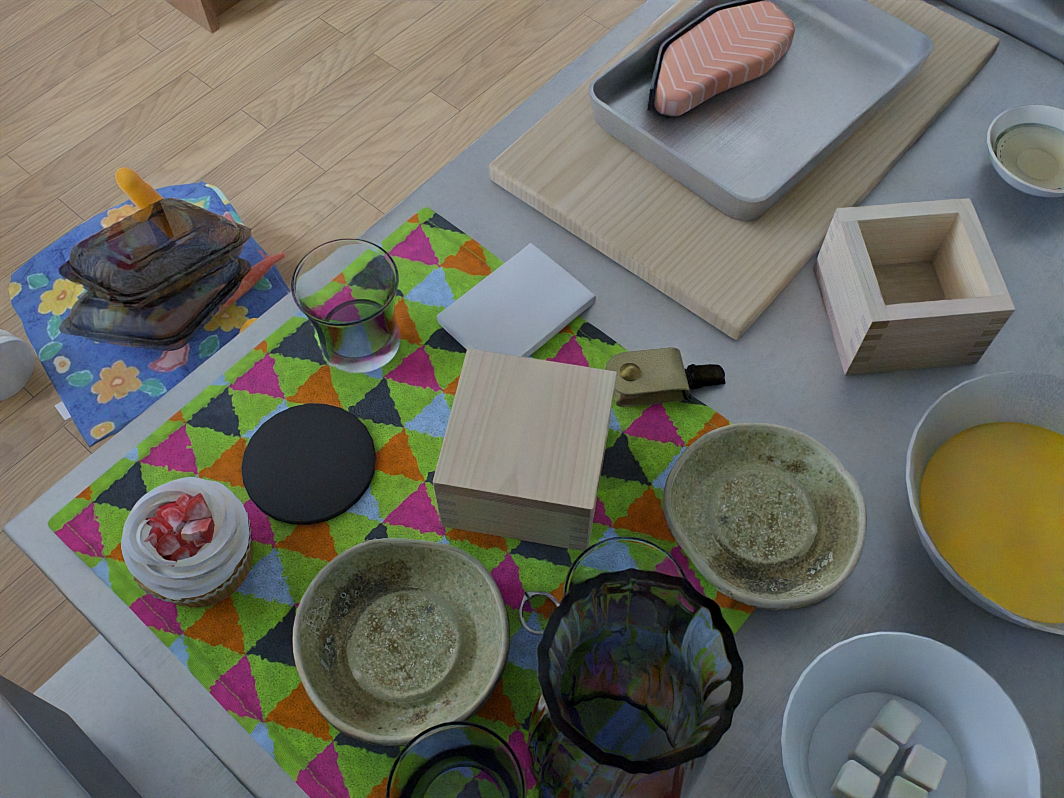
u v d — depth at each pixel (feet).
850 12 2.433
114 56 6.283
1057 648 1.783
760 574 1.801
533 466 1.736
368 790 1.662
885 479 1.945
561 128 2.328
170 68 6.230
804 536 1.828
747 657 1.777
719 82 2.316
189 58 6.272
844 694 1.714
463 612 1.770
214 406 2.018
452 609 1.764
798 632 1.798
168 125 5.994
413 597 1.775
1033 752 1.562
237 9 6.492
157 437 1.985
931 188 2.305
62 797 1.648
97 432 4.960
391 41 6.341
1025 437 1.878
